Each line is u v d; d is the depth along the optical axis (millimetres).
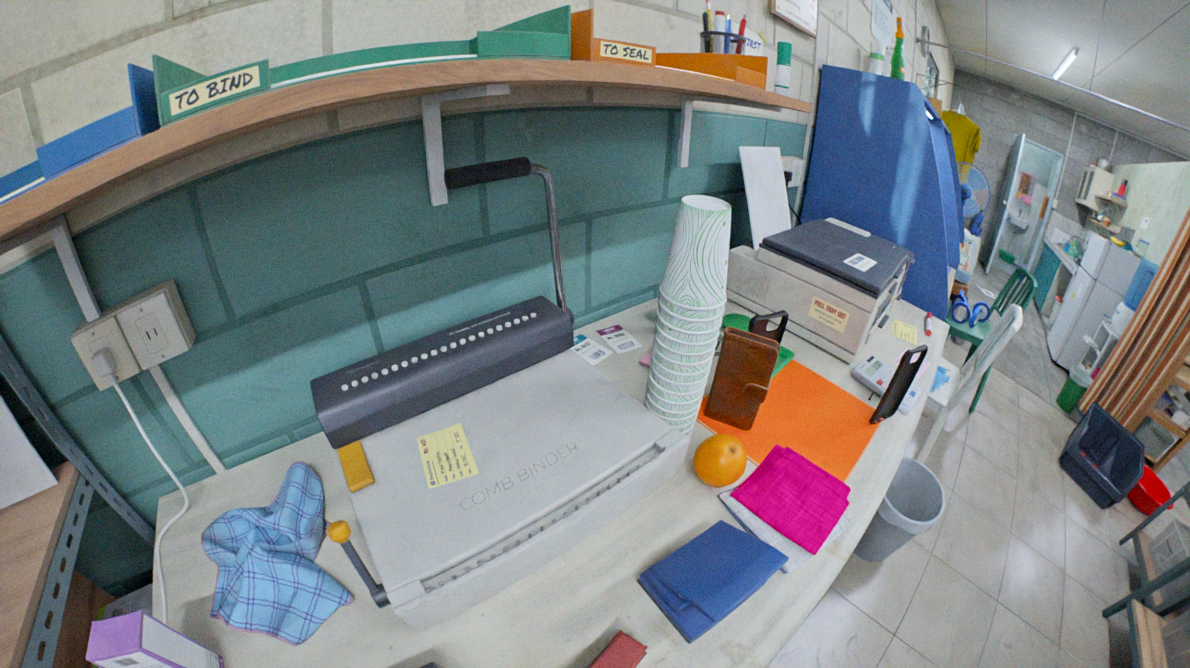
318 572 333
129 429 318
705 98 651
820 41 914
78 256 211
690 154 797
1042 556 746
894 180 917
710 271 408
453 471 426
